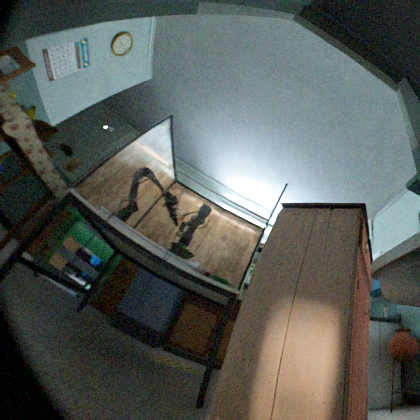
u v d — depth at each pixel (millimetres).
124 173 888
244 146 2500
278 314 607
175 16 1269
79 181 459
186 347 1055
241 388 359
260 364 443
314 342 537
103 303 732
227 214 2088
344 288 716
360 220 1021
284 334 547
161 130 1203
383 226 3001
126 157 868
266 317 590
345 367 474
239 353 457
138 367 375
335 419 331
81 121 1227
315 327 582
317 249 864
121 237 583
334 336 560
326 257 831
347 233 940
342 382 432
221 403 295
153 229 1312
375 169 2794
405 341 1288
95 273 719
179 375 592
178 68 1673
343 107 2205
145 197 1257
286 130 2371
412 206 2656
